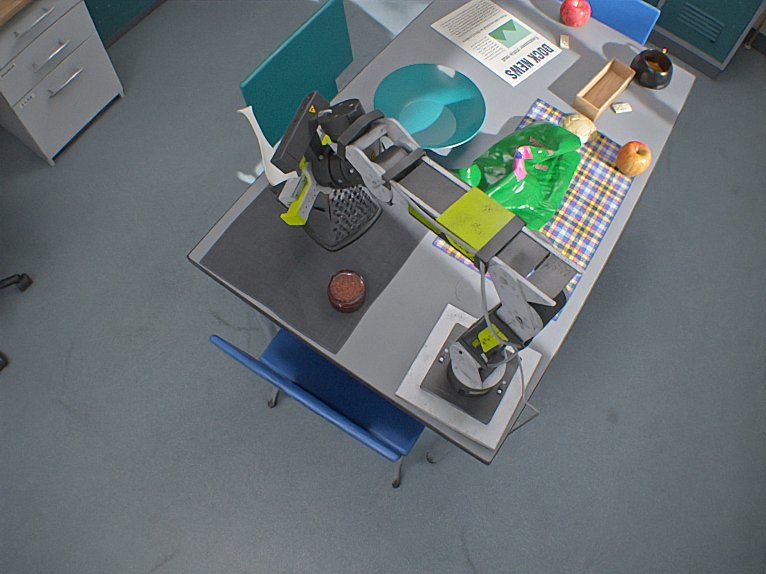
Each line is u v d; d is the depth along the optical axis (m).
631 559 1.604
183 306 1.881
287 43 1.318
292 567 1.571
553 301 0.616
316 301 1.126
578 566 1.596
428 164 0.725
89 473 1.641
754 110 2.379
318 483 1.675
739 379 1.851
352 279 1.105
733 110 2.366
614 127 1.339
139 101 2.228
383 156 0.725
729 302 1.970
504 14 1.477
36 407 1.711
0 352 1.777
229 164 2.112
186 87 2.262
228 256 1.156
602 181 1.270
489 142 1.299
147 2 2.331
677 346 1.894
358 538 1.615
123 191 2.051
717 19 2.149
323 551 1.595
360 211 1.128
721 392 1.830
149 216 2.012
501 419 1.031
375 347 1.095
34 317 1.836
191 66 2.310
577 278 1.169
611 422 1.781
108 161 2.104
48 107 1.882
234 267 1.147
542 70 1.402
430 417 1.045
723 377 1.852
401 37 1.425
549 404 1.799
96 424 1.705
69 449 1.666
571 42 1.453
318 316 1.113
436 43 1.421
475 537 1.628
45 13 1.591
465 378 0.974
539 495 1.683
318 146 0.806
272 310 1.114
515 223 0.666
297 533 1.613
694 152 2.244
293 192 0.825
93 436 1.689
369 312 1.122
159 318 1.860
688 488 1.696
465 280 1.158
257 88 1.303
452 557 1.602
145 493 1.631
